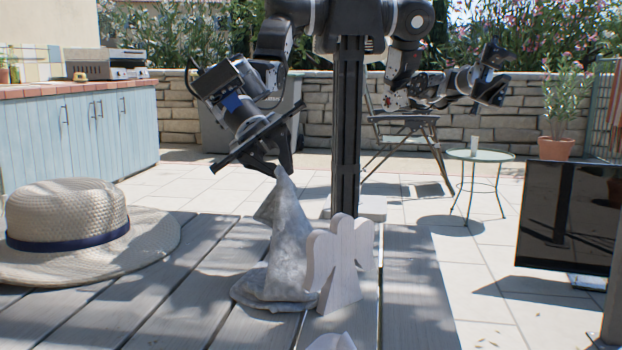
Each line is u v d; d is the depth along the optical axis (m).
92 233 0.756
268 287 0.602
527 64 6.631
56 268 0.706
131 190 3.947
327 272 0.594
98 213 0.758
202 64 8.018
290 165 0.677
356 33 1.085
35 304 0.629
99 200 0.761
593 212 2.239
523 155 5.616
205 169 4.729
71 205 0.733
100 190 0.776
